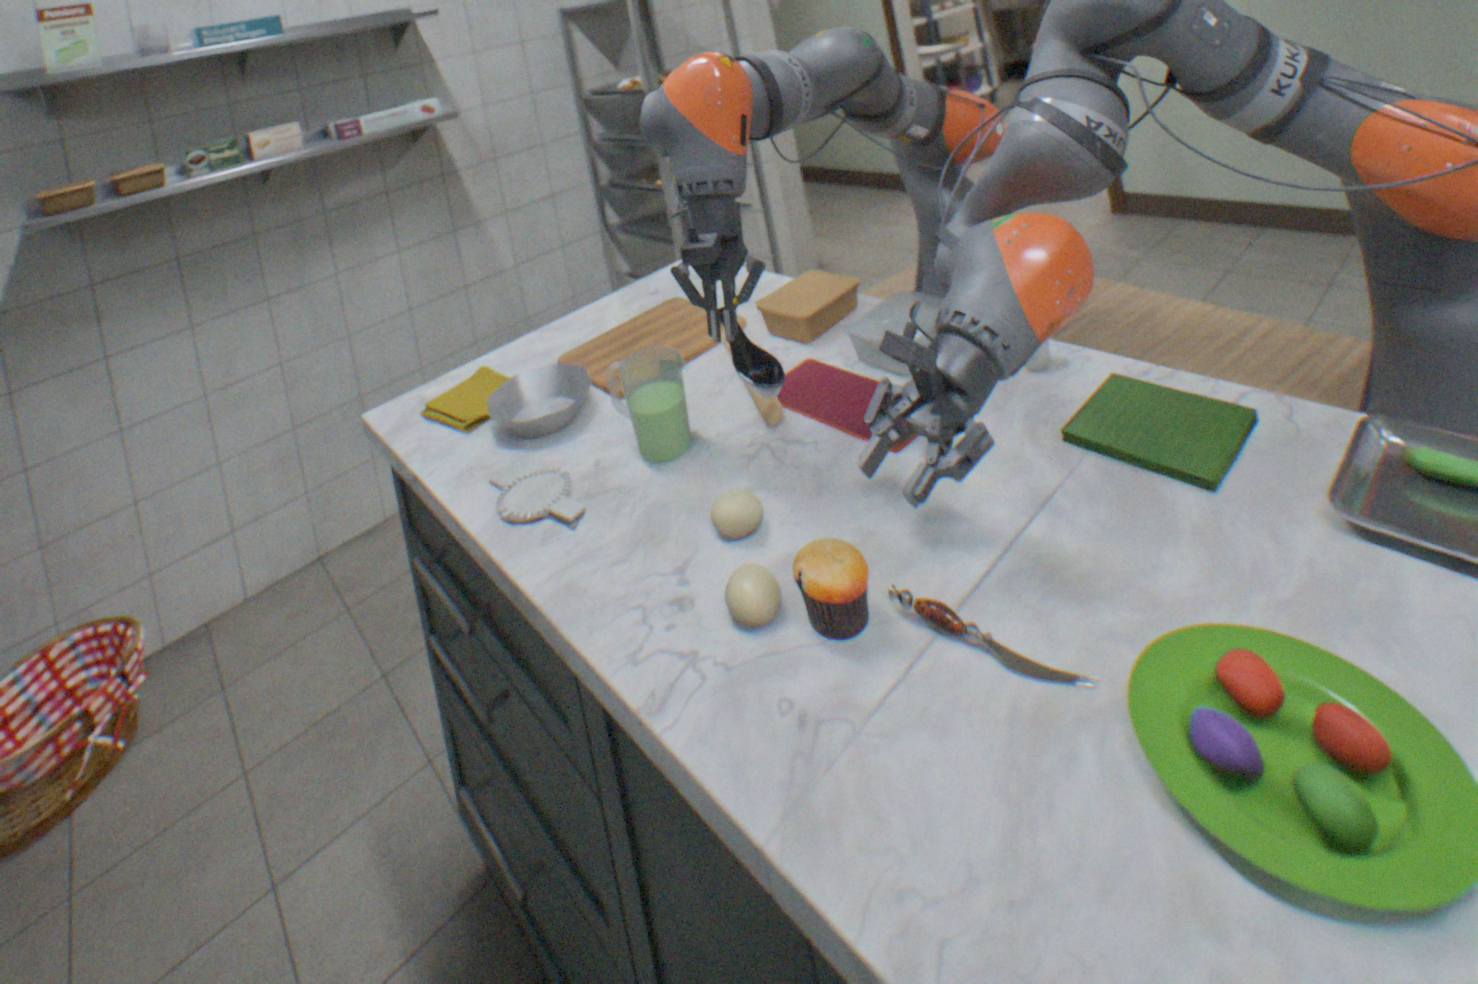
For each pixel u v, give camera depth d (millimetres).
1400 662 604
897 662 687
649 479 1015
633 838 810
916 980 473
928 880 523
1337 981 438
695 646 744
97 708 1663
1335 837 490
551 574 877
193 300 2165
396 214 2532
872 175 4814
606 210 3026
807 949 581
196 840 1501
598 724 820
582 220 2955
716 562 847
